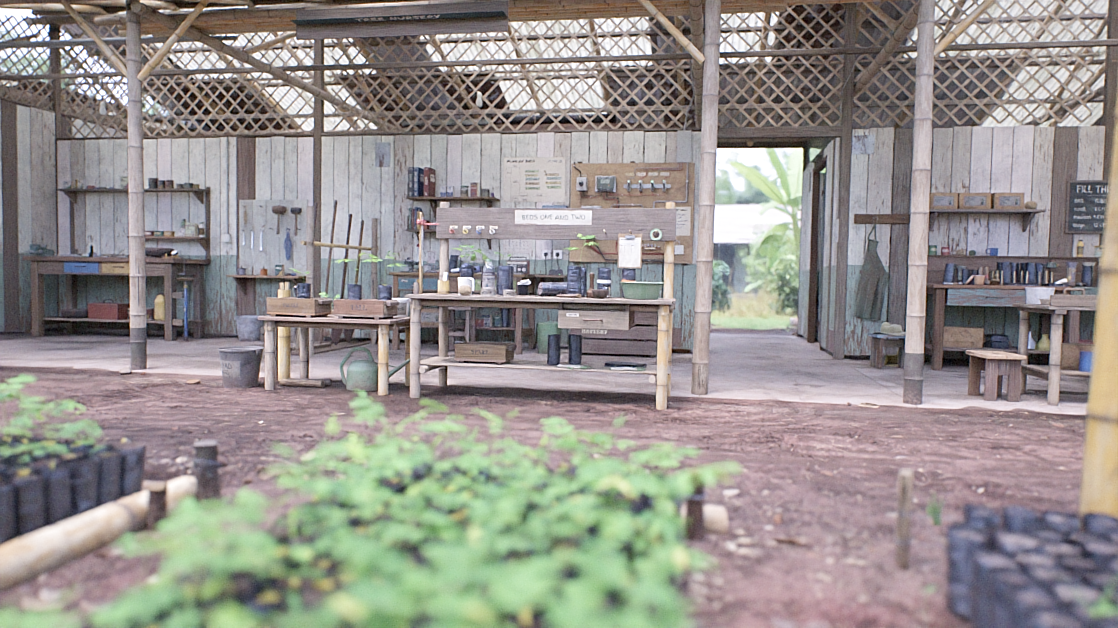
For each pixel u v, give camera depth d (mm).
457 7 5101
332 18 5159
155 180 8462
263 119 8358
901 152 7209
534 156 7827
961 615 1697
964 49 6265
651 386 5300
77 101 8760
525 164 7843
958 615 1703
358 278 8223
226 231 8448
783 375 6058
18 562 1800
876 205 7269
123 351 6928
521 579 979
